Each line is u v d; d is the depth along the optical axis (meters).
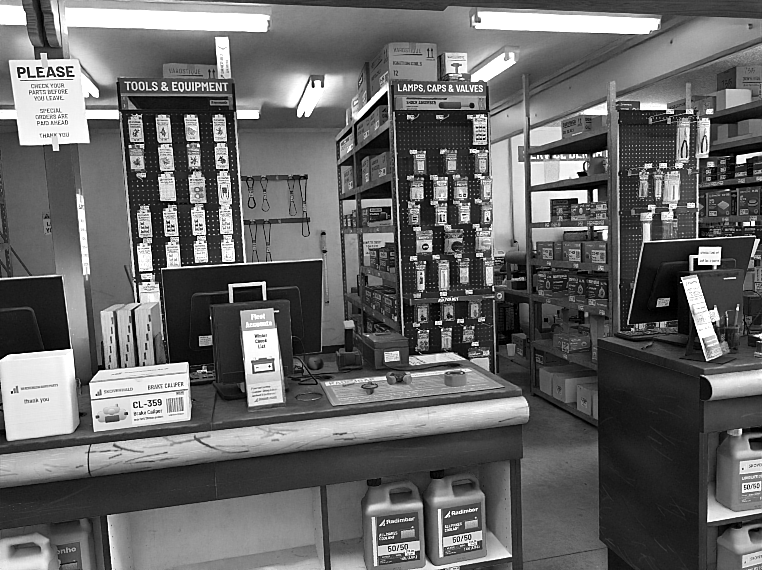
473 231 3.751
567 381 4.808
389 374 2.002
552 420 4.657
